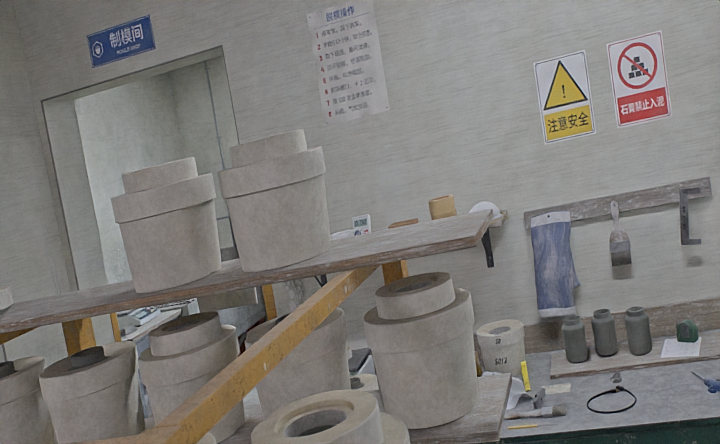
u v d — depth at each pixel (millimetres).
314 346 1204
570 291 2843
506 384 1239
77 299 1406
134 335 5620
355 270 1119
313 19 3083
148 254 1249
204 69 7504
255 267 1201
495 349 2762
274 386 1217
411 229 1247
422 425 1145
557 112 2840
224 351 1300
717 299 2731
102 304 1265
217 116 7528
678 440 2177
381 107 3044
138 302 1239
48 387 1342
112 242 6371
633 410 2270
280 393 1215
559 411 2354
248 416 1391
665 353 2595
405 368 1136
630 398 2356
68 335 1595
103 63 3409
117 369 1363
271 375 1215
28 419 1446
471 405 1167
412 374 1134
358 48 3041
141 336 5658
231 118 7485
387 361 1154
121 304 1250
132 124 6881
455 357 1140
